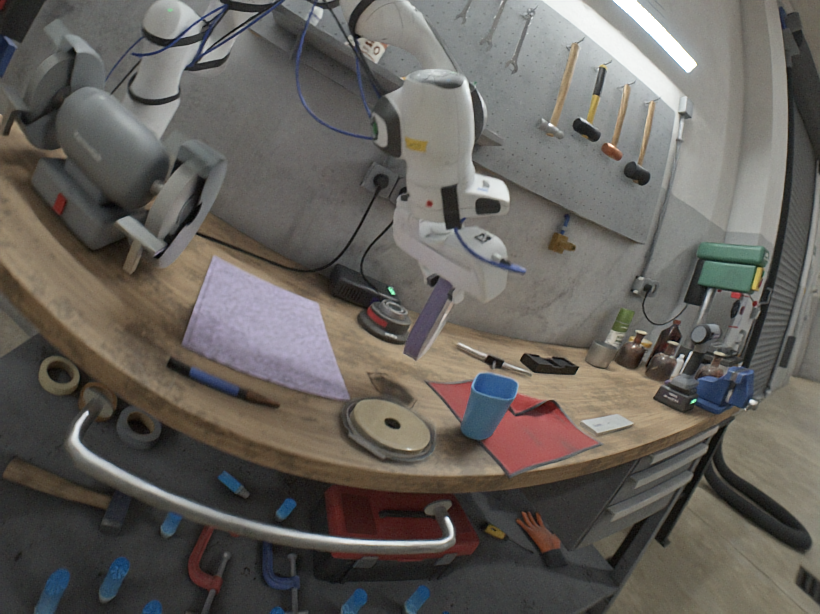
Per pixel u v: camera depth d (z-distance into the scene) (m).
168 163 0.387
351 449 0.192
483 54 0.986
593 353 0.706
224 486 0.280
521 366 0.593
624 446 0.240
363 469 0.165
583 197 0.973
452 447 0.239
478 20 1.010
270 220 0.739
